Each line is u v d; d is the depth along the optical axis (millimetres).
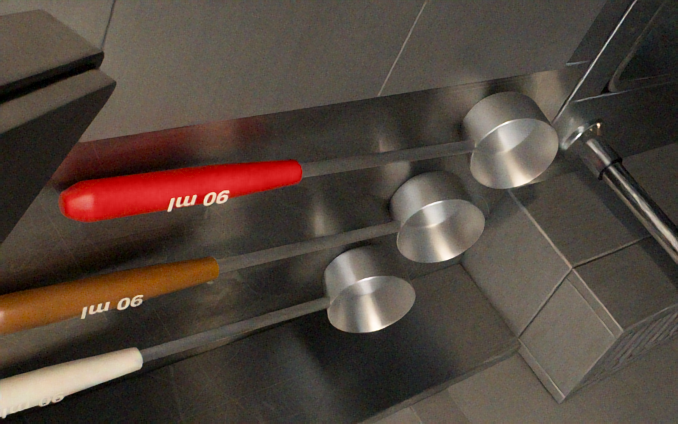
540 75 700
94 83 69
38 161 67
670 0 746
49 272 506
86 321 564
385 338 783
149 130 460
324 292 715
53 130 64
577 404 865
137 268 540
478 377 828
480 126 656
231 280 638
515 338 856
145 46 417
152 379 657
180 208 538
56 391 557
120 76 421
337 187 634
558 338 832
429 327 814
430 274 857
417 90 591
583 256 823
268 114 524
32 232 473
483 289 880
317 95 527
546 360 847
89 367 572
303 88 514
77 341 575
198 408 660
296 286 708
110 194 464
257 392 691
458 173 738
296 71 499
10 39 61
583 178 902
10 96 57
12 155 59
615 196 908
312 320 758
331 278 705
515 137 710
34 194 75
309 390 714
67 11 376
